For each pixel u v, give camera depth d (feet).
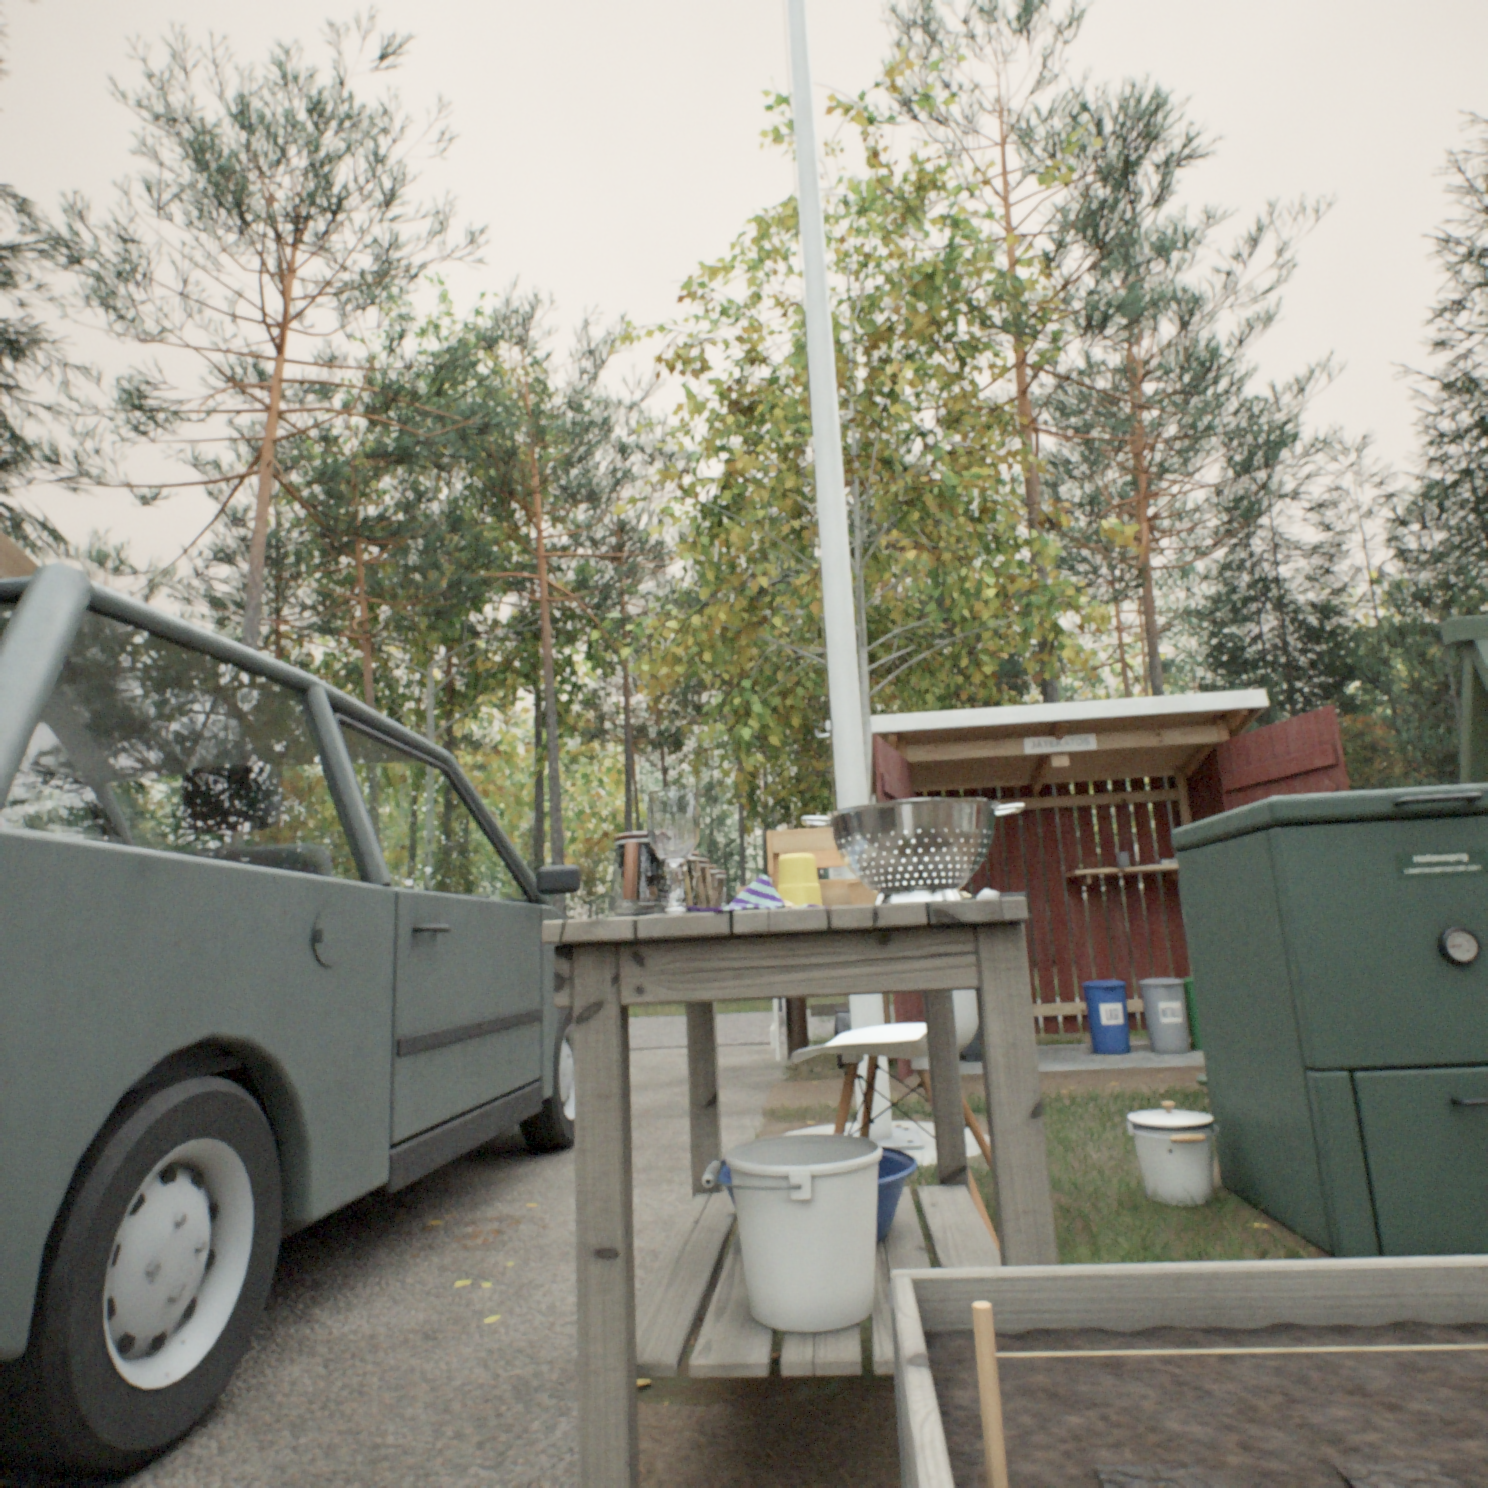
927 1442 2.038
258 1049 5.797
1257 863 7.742
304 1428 5.139
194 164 63.542
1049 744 18.935
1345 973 7.133
